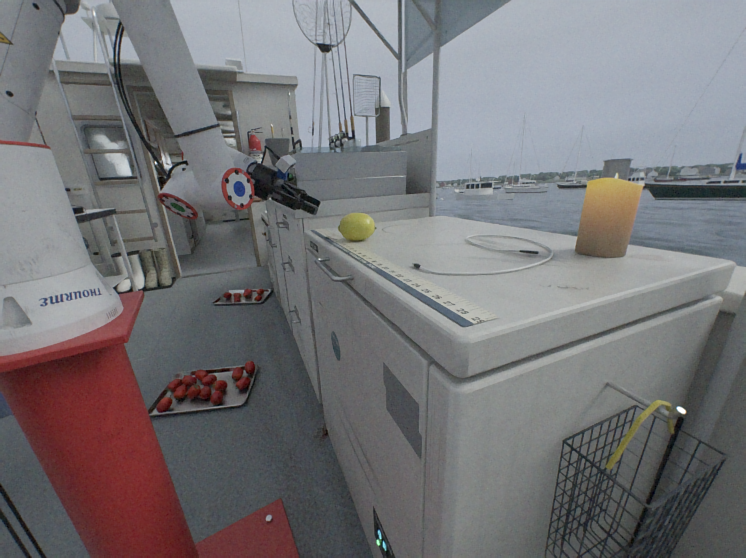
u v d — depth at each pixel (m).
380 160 1.085
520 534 0.462
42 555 0.460
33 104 0.424
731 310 0.506
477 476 0.370
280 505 0.954
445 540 0.395
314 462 1.107
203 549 0.849
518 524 0.450
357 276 0.543
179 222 4.444
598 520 0.531
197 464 1.123
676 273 0.436
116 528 0.430
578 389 0.400
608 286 0.401
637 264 0.483
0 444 1.258
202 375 1.579
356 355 0.633
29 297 0.321
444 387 0.330
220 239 5.716
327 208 1.045
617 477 0.545
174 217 4.402
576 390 0.399
